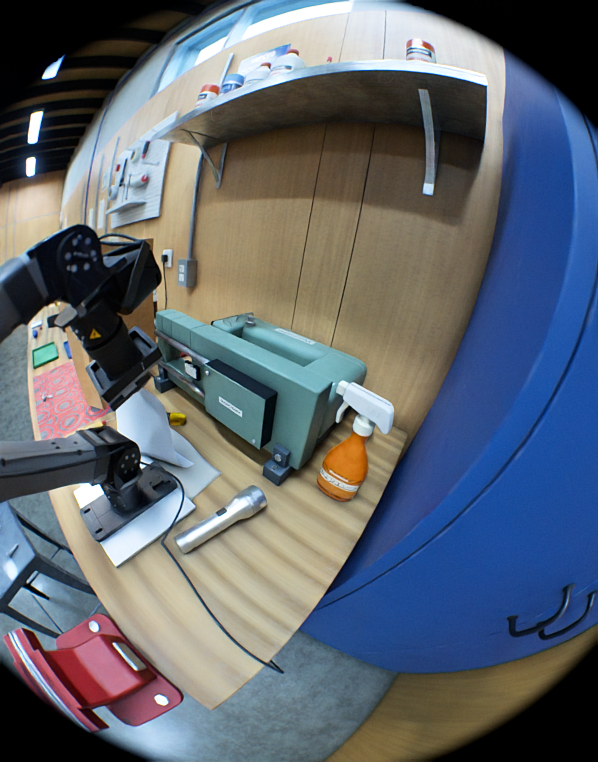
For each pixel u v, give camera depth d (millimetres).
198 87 473
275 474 433
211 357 466
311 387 355
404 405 622
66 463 191
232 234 733
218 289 868
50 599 449
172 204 846
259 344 662
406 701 275
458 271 422
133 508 318
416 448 484
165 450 408
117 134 925
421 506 215
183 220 843
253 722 276
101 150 1157
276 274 702
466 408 231
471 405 216
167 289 1079
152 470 397
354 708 350
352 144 407
